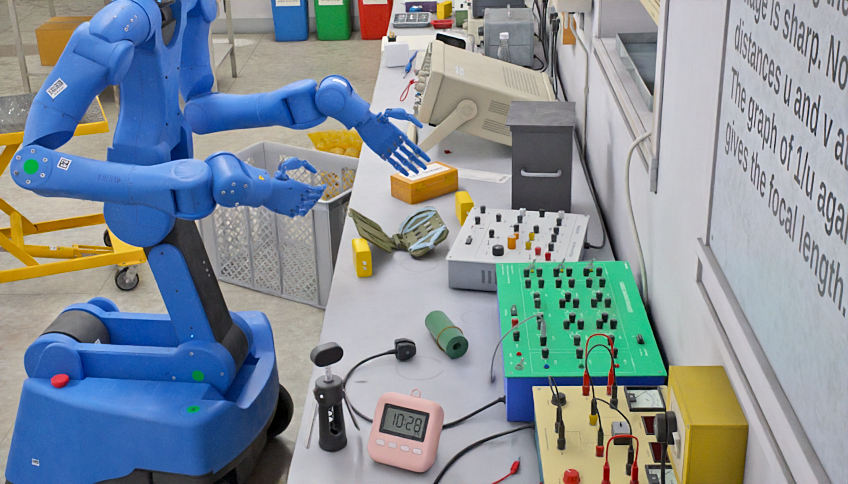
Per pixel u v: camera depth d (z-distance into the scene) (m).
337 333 2.133
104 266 4.163
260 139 5.451
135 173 2.133
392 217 2.645
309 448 1.788
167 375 2.674
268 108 2.547
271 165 4.210
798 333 1.140
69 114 2.173
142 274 4.090
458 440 1.796
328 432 1.764
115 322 2.834
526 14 3.833
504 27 3.732
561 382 1.795
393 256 2.444
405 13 4.523
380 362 2.028
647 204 2.060
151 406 2.566
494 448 1.773
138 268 4.138
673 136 1.803
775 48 1.207
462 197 2.588
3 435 3.158
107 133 5.600
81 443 2.612
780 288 1.200
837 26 1.012
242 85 6.325
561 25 3.263
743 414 1.380
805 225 1.111
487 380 1.961
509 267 2.158
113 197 2.141
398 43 3.835
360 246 2.353
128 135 2.442
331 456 1.766
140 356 2.663
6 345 3.633
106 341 2.822
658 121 1.909
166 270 2.596
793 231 1.151
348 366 2.019
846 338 0.999
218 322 2.682
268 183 2.196
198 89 2.684
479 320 2.164
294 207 2.285
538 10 4.744
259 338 2.897
